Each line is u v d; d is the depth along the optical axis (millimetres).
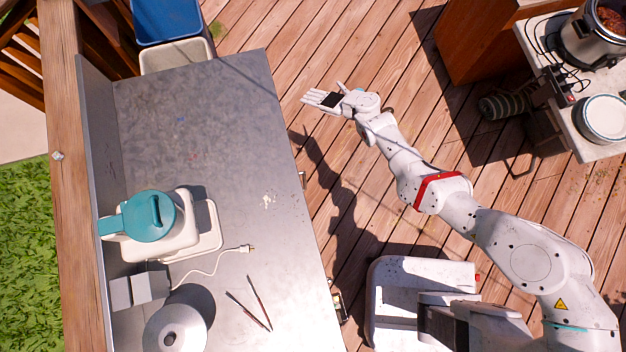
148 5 1847
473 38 1896
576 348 502
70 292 998
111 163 1132
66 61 1191
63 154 1105
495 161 2168
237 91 1286
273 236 1151
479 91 2292
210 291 1106
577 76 1491
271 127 1251
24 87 2191
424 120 2236
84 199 1068
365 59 2349
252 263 1129
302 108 2254
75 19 1241
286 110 2249
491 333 766
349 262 2007
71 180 1083
